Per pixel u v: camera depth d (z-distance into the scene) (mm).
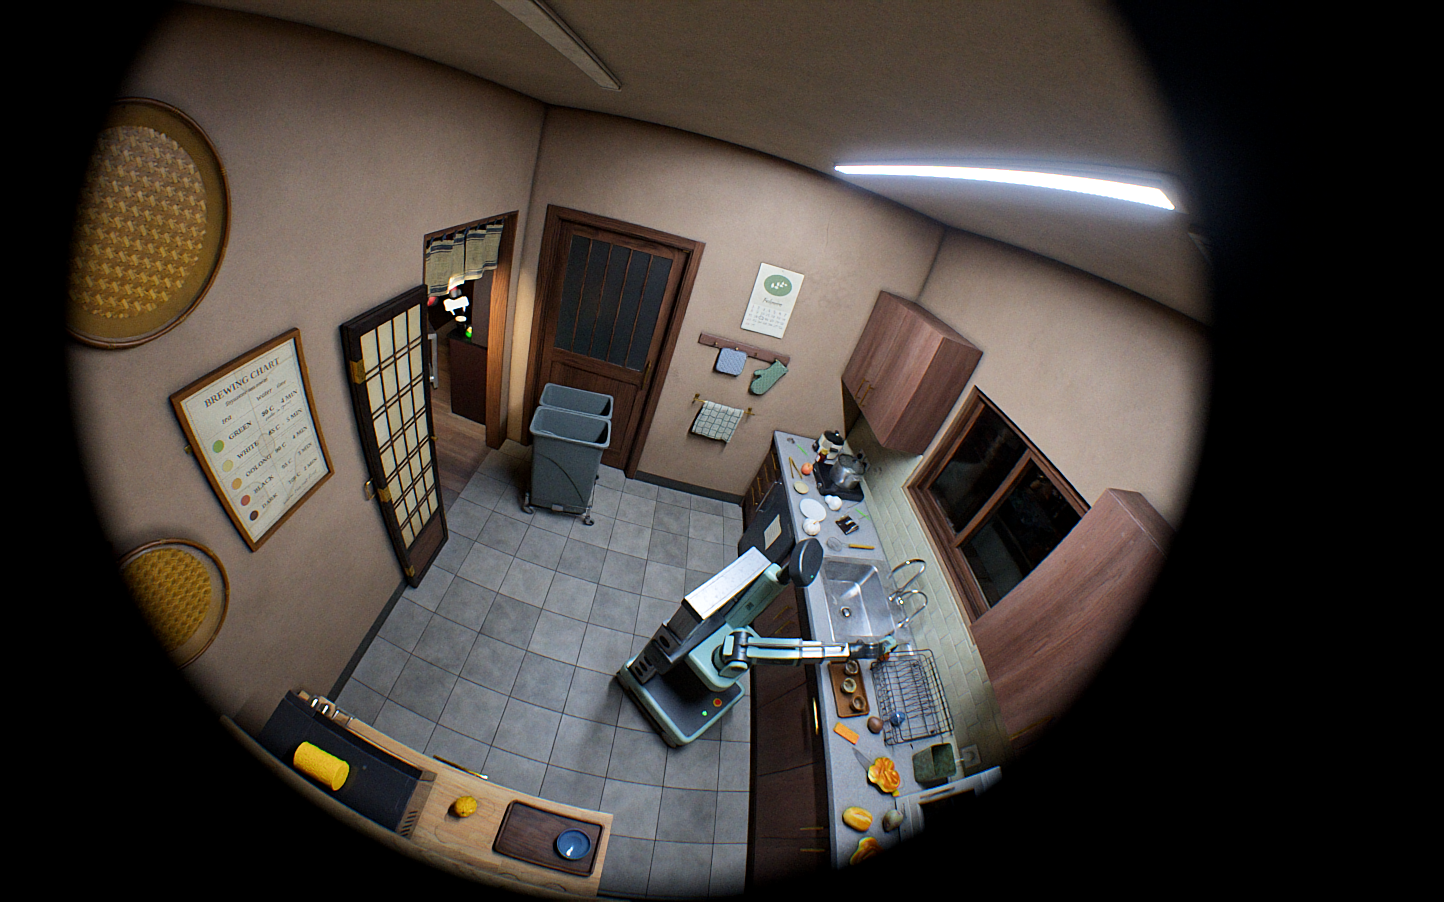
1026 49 208
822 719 954
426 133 1231
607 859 703
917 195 1454
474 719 1235
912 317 1851
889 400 1882
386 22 630
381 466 1354
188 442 531
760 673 1611
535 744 1202
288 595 859
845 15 334
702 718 1319
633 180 2284
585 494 2496
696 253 2387
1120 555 414
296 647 850
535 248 2547
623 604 2115
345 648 1166
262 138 599
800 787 816
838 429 2724
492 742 1153
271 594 777
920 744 758
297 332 872
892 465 2049
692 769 1190
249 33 438
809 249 2272
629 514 2837
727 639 1258
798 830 643
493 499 2630
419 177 1288
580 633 1867
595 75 993
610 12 533
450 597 1838
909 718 863
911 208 2031
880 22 315
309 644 928
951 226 1966
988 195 829
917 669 1082
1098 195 372
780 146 1639
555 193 2384
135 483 364
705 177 2213
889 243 2160
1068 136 294
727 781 1127
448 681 1376
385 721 1048
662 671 1278
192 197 460
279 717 427
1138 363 650
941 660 1028
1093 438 785
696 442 2952
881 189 1786
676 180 2246
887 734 833
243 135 543
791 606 1673
